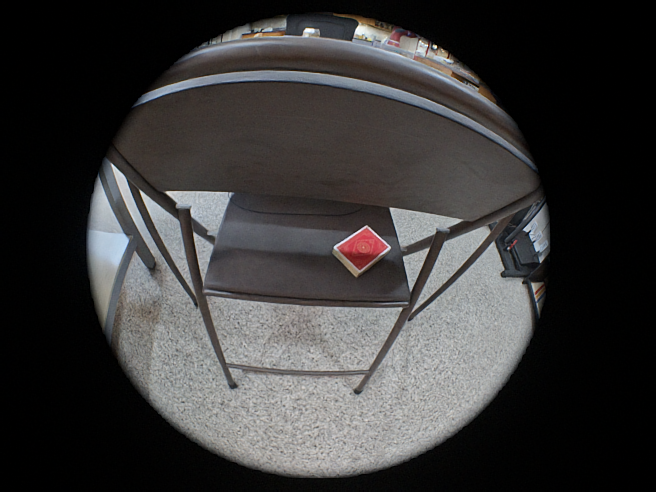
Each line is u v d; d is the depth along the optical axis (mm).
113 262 545
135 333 628
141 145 139
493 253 1154
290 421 575
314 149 167
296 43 73
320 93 110
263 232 426
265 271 379
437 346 784
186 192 1101
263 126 140
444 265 1037
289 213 458
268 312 799
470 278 1011
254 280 366
